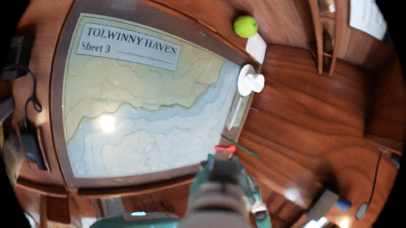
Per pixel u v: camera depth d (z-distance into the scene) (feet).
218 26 1.120
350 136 0.837
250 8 1.063
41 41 0.250
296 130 1.435
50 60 0.370
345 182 0.753
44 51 0.305
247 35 1.164
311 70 1.285
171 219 1.432
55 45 0.362
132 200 3.397
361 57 0.552
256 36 1.531
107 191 0.875
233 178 0.423
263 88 1.827
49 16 0.209
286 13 0.868
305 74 1.354
